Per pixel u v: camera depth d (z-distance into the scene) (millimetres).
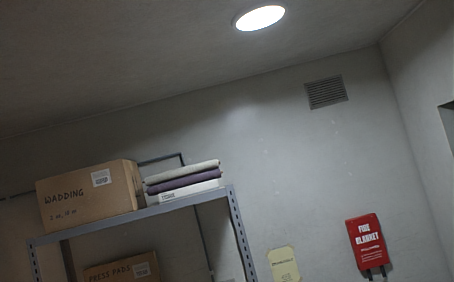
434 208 2252
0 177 2280
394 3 1799
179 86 2216
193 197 1859
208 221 2275
